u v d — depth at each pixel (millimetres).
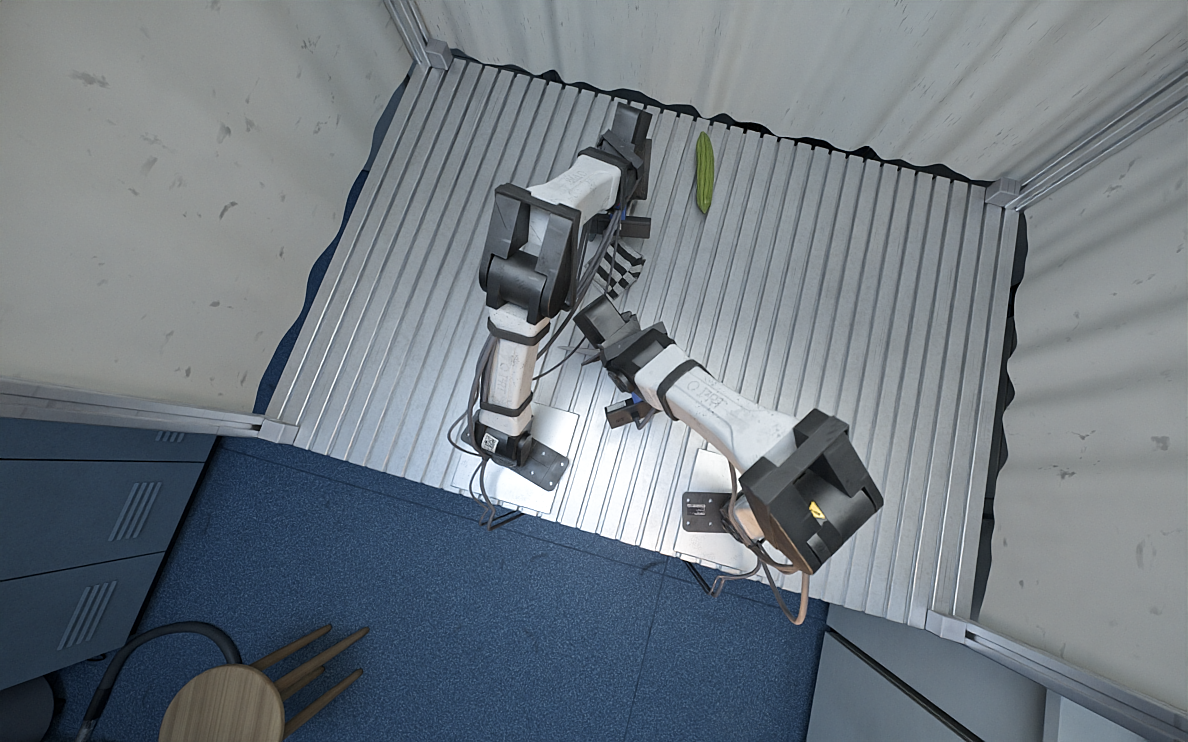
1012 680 768
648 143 733
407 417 772
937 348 799
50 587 1153
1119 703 477
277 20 631
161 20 506
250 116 630
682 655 1452
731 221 844
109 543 1265
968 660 862
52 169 450
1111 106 681
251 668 1027
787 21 686
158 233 555
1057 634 593
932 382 787
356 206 847
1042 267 788
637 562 1505
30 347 477
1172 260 582
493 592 1486
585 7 748
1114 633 535
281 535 1517
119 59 473
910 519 743
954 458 762
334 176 807
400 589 1486
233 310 688
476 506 1538
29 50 417
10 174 422
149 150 531
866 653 1162
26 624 1124
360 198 850
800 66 740
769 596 1487
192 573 1493
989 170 835
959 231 842
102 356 543
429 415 773
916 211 850
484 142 874
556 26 788
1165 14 554
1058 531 635
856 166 867
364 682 1433
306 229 773
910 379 788
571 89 898
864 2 627
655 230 840
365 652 1450
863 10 637
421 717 1415
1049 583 630
